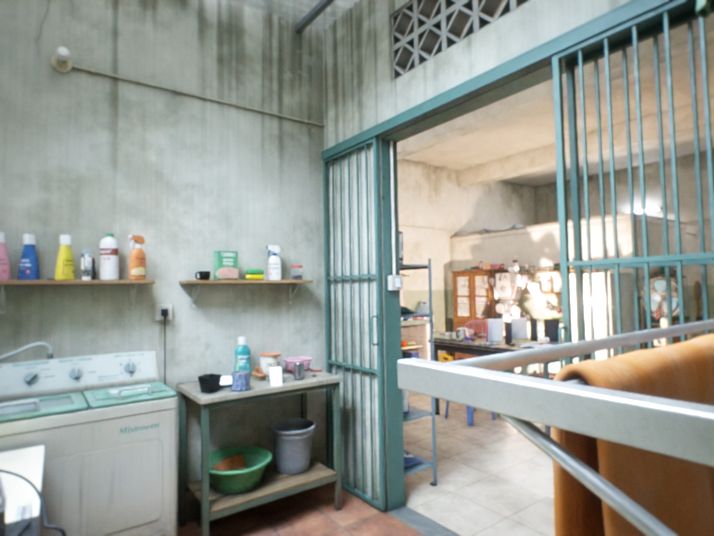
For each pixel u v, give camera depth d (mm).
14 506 1171
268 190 2879
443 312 7411
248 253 2777
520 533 2288
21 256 2054
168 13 2560
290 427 2756
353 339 2830
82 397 1924
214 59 2708
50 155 2192
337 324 2979
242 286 2743
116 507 1809
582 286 1724
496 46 1989
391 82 2568
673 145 1401
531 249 6364
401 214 6961
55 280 2039
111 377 2155
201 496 2130
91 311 2263
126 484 1835
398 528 2358
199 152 2627
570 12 1717
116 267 2253
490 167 7241
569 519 365
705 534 417
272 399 2824
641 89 4657
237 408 2687
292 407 2904
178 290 2519
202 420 2133
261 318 2807
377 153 2610
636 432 265
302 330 2975
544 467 3118
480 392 356
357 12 2847
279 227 2912
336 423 2573
